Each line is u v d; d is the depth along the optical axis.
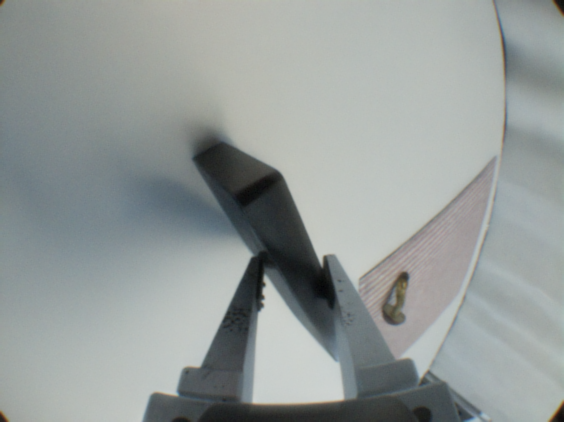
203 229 0.147
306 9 0.124
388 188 0.224
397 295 0.300
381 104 0.181
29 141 0.081
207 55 0.111
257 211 0.087
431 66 0.197
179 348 0.172
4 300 0.089
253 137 0.142
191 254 0.149
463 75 0.233
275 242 0.096
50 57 0.072
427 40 0.182
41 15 0.057
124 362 0.151
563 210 0.307
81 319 0.124
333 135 0.169
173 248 0.142
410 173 0.235
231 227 0.157
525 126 0.346
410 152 0.223
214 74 0.117
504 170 0.423
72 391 0.133
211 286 0.166
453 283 0.509
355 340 0.089
